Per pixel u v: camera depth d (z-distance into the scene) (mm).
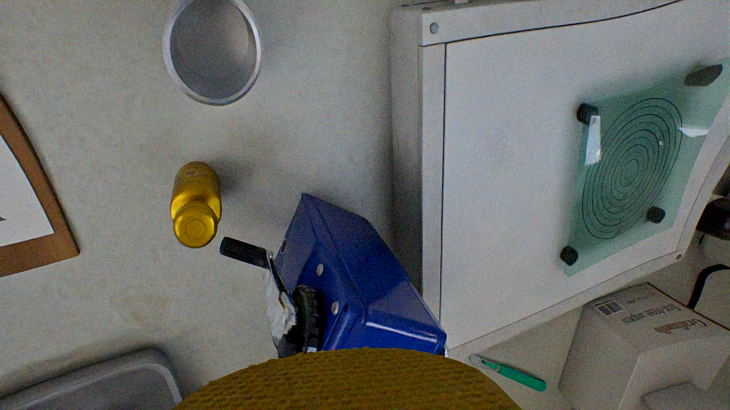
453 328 300
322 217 249
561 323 442
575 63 246
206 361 300
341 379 124
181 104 228
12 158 204
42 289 239
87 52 201
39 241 224
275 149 256
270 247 282
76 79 204
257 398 114
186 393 305
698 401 413
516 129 249
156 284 263
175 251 259
